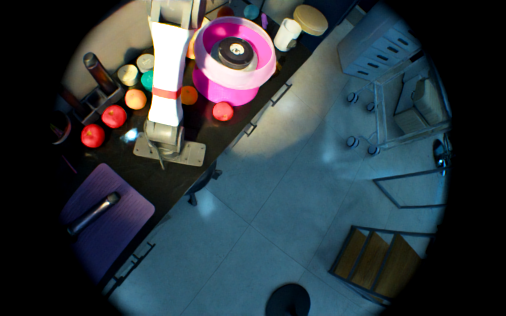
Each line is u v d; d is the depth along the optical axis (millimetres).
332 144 1695
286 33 653
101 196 445
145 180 490
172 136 402
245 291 1200
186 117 563
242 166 1406
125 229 445
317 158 1612
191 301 1093
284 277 1294
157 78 327
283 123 1599
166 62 309
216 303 1131
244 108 626
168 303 1052
